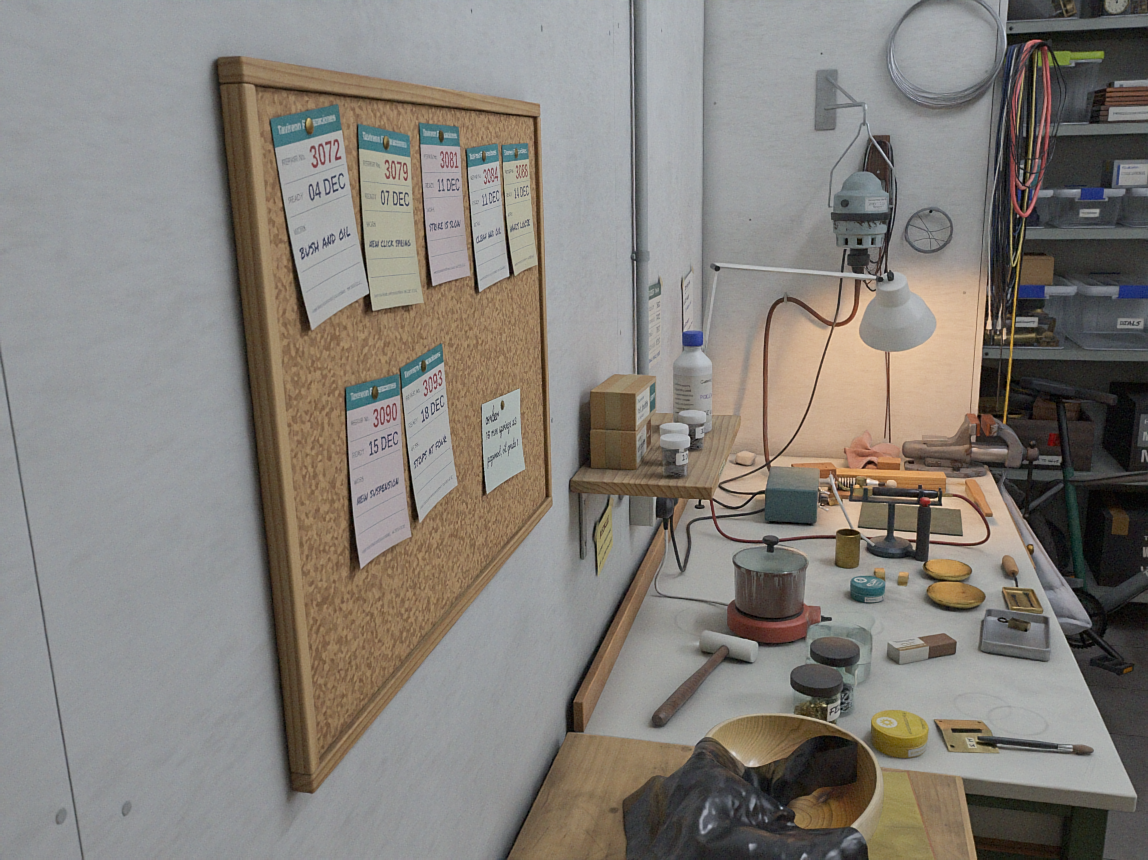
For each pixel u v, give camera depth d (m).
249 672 0.620
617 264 1.597
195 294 0.554
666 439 1.333
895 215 2.435
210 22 0.558
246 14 0.591
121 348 0.499
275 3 0.620
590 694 1.414
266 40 0.612
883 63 2.362
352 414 0.710
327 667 0.691
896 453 2.517
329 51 0.687
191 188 0.547
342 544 0.706
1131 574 3.532
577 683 1.445
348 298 0.694
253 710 0.626
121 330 0.498
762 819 1.078
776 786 1.137
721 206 2.527
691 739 1.363
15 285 0.433
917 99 2.342
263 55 0.610
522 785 1.198
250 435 0.612
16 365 0.435
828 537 2.057
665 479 1.342
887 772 1.242
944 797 1.194
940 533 2.063
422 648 0.840
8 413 0.432
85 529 0.479
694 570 1.918
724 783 1.073
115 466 0.498
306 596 0.660
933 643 1.561
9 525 0.434
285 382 0.624
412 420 0.812
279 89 0.605
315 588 0.671
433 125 0.831
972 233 2.404
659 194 1.937
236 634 0.605
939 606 1.740
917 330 2.109
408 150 0.784
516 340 1.070
